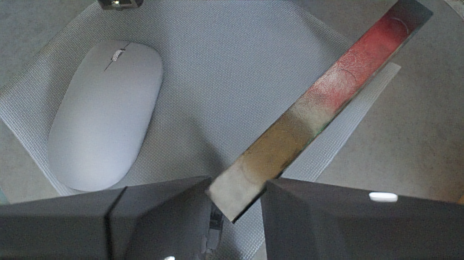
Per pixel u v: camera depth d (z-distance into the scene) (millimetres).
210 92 180
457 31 194
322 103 101
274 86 181
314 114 99
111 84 152
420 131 172
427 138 171
